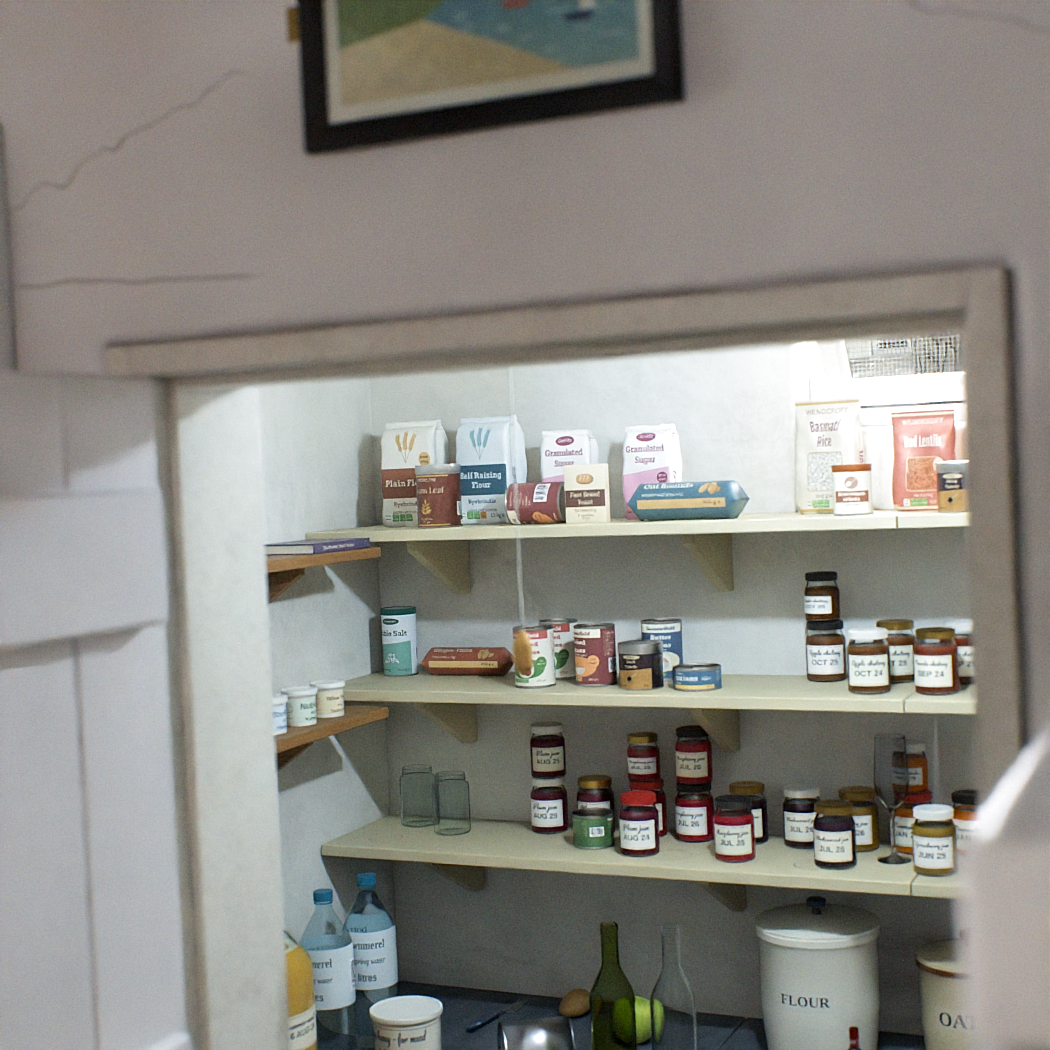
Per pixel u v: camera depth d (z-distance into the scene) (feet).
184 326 4.725
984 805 3.817
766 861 9.173
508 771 10.574
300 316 4.558
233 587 5.249
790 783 9.780
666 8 3.999
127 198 4.782
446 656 10.392
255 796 5.330
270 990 5.378
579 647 9.617
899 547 9.430
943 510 8.517
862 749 9.584
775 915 9.323
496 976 10.685
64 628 4.261
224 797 5.172
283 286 4.568
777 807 9.822
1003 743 3.791
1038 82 3.695
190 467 4.991
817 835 8.944
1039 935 1.737
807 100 3.920
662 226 4.091
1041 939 1.736
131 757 4.599
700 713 9.220
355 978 9.674
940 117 3.791
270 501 9.732
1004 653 3.780
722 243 4.027
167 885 4.733
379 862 10.807
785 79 3.940
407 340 4.404
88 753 4.432
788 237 3.956
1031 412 3.737
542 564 10.396
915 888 8.562
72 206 4.870
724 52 4.001
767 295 3.976
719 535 9.614
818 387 9.810
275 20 4.538
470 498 10.088
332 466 10.392
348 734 10.486
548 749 10.059
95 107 4.816
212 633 5.138
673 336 4.240
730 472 9.837
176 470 4.948
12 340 4.948
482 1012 10.245
